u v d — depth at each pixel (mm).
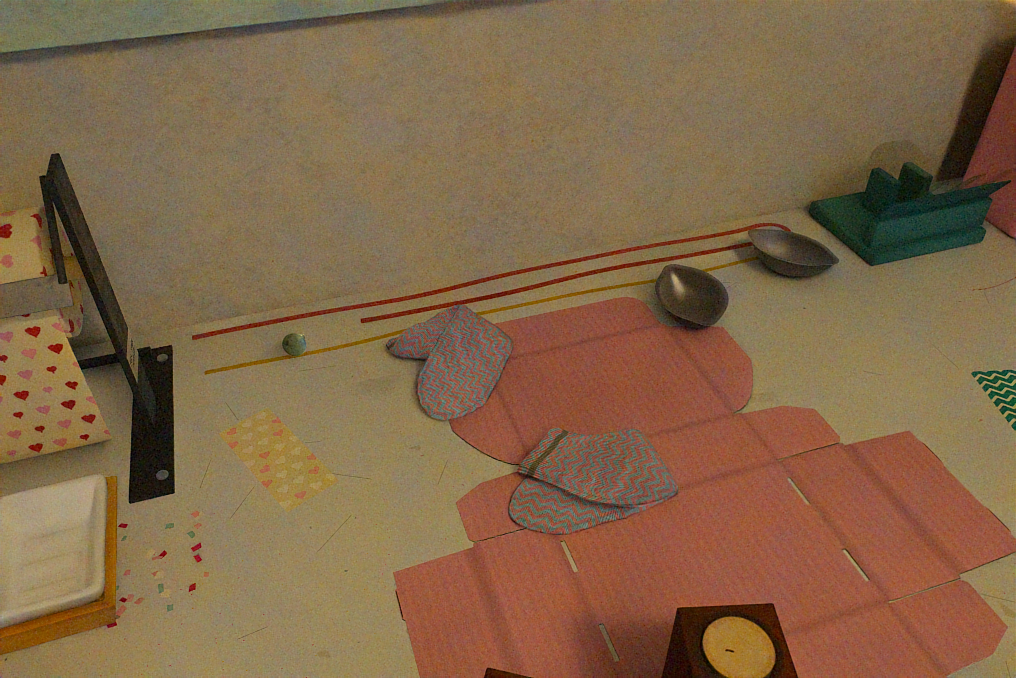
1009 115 930
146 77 694
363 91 760
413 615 586
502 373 786
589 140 869
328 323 852
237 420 743
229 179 772
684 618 453
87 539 615
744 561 618
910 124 998
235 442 722
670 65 844
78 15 633
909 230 912
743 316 853
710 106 891
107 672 558
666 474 652
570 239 943
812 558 619
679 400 754
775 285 895
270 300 868
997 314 850
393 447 715
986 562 615
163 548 636
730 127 916
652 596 596
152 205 764
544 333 832
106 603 557
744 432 722
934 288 887
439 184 846
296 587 607
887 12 887
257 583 610
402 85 768
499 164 853
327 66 736
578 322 845
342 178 808
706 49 846
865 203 975
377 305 875
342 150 790
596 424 731
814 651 561
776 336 827
